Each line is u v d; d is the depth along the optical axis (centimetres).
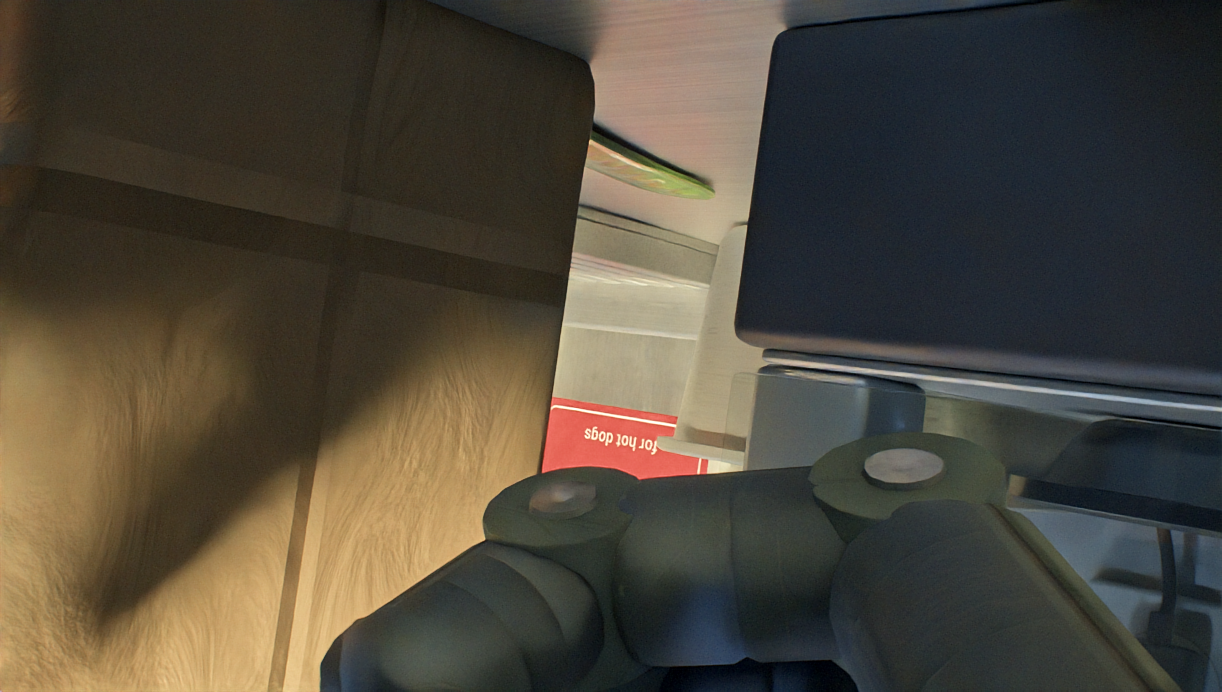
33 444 16.5
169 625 18.1
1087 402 17.0
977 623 6.7
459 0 20.1
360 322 19.9
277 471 19.1
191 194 17.9
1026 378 16.1
